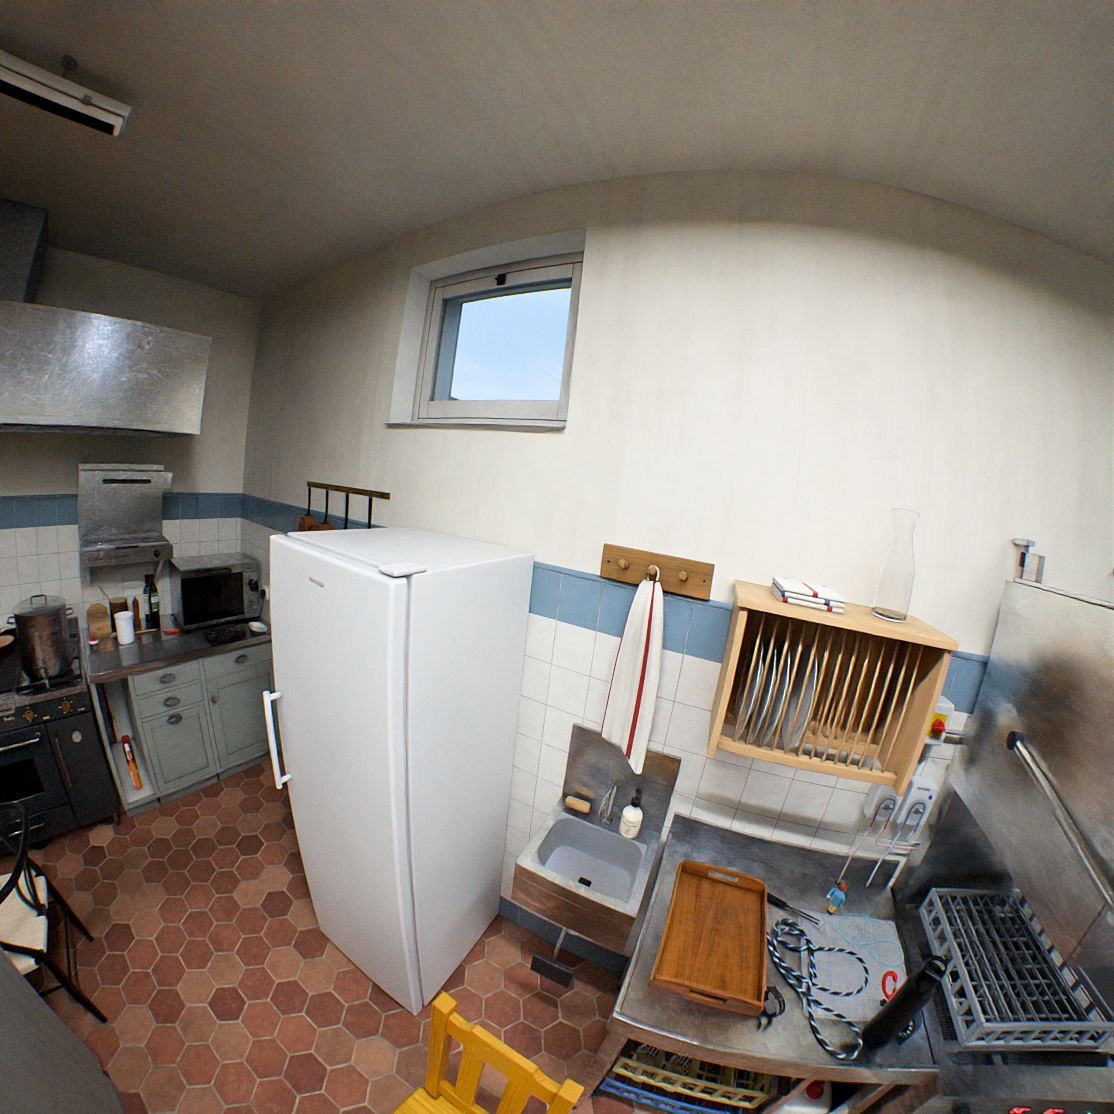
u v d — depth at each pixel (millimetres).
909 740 683
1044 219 395
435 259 1530
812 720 977
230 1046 595
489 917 1489
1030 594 534
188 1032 548
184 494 2066
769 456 1025
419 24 555
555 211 1264
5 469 895
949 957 549
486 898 1427
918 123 459
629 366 1194
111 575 1631
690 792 1169
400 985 991
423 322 1750
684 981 630
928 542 817
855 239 823
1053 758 341
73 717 1021
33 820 697
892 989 470
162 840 1299
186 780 1645
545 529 1363
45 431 1073
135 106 457
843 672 883
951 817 686
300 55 565
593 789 1308
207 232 1316
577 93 799
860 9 278
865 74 425
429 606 899
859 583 923
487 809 1318
